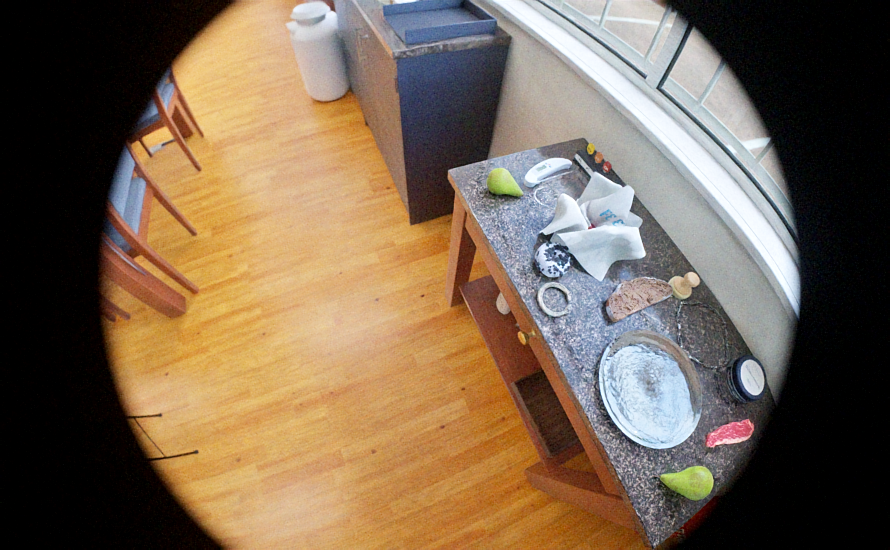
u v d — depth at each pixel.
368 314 1.427
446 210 1.687
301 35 1.718
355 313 1.426
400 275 1.532
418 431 1.209
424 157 1.305
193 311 1.377
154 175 1.785
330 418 1.210
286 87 2.261
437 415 1.241
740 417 0.523
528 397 1.059
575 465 1.173
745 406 0.533
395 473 1.132
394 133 1.280
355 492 1.091
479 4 1.091
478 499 1.104
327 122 2.059
